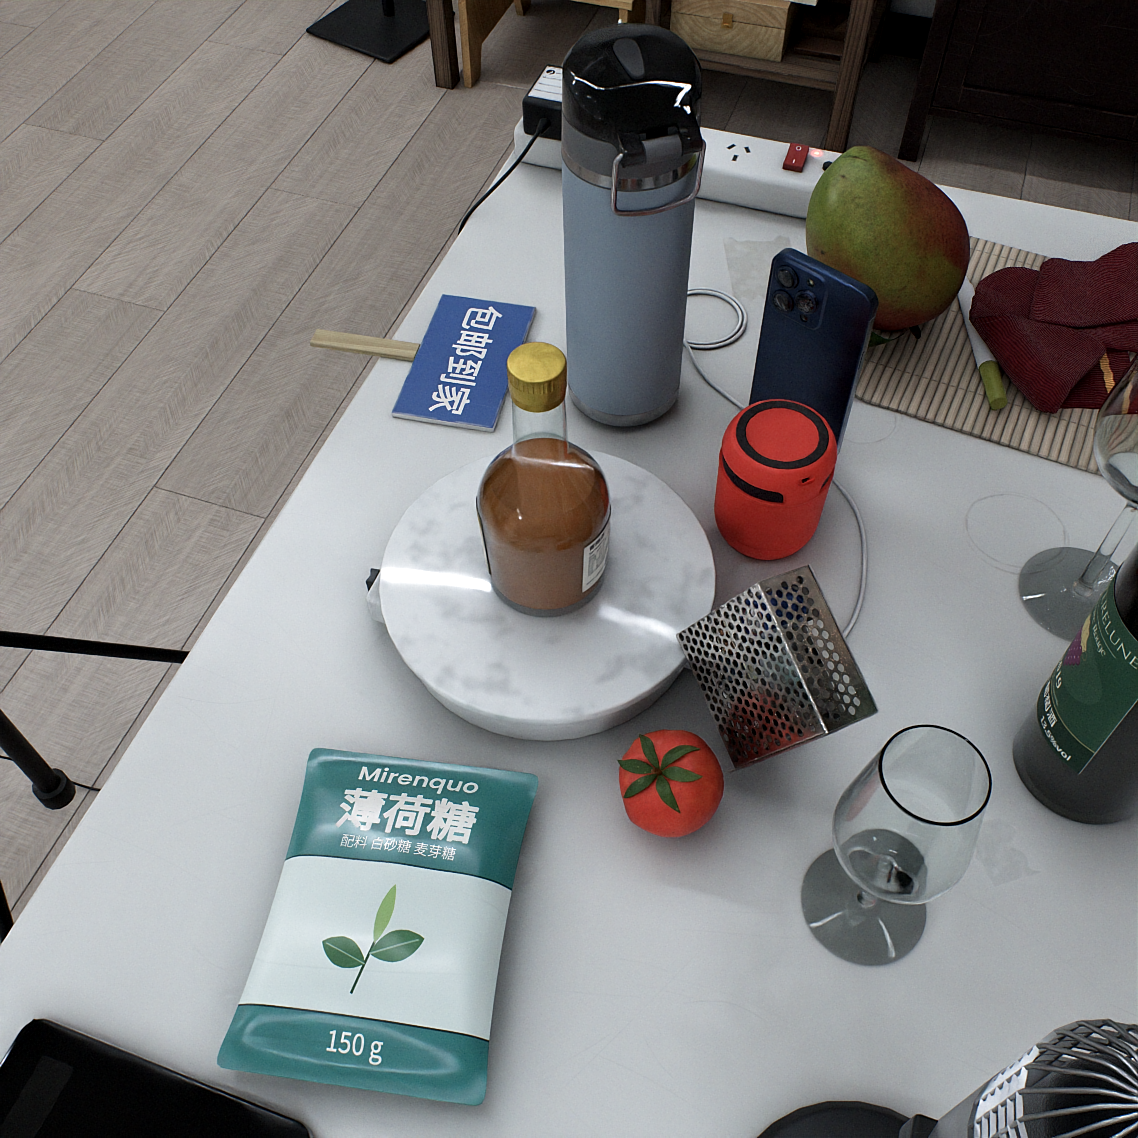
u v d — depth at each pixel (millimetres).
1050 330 816
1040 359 788
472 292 888
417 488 770
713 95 2377
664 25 2240
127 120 2350
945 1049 554
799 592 572
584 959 582
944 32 2019
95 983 578
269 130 2322
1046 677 677
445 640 644
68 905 602
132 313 1998
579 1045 558
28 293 2033
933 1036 558
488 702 620
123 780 645
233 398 1871
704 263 905
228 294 2024
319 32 2518
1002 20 1983
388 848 583
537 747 654
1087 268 883
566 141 637
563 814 629
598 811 630
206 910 600
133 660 1574
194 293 2027
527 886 605
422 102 2375
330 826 595
